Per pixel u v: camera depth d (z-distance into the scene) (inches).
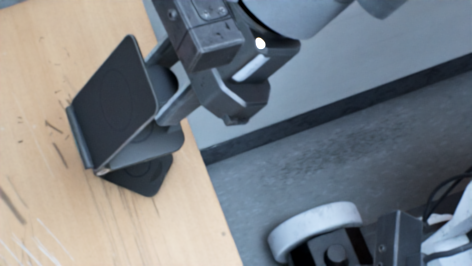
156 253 38.57
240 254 72.76
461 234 44.62
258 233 73.43
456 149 75.84
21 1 45.33
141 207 39.45
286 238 66.20
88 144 26.28
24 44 43.07
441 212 66.67
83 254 38.67
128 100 24.04
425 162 75.46
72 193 39.84
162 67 24.75
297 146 76.47
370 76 71.71
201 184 39.80
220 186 75.23
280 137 76.32
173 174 40.04
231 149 74.61
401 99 77.94
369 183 74.87
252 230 73.55
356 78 71.00
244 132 72.57
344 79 70.28
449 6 65.16
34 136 41.05
